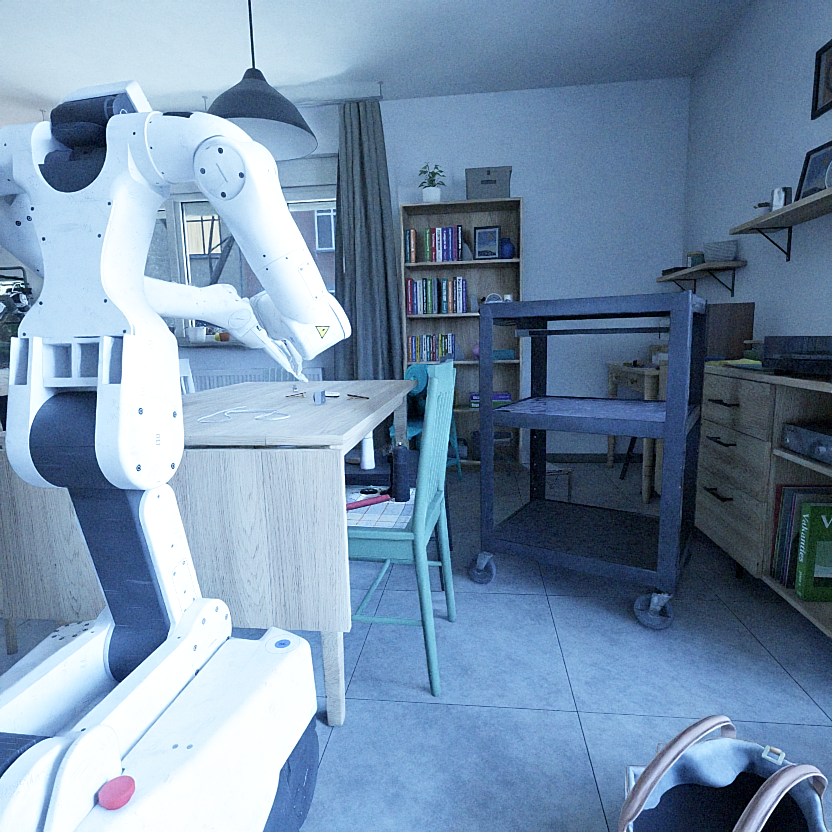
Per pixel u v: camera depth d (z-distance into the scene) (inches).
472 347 150.01
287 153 73.72
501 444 135.47
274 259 30.99
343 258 141.52
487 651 62.57
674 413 60.98
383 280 141.37
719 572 81.46
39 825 23.92
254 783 31.90
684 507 82.40
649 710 52.18
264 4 101.76
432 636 54.07
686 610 70.63
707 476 84.19
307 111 146.98
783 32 94.11
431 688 54.95
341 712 50.60
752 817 29.79
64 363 32.88
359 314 138.86
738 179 110.68
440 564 68.36
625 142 138.87
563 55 123.13
